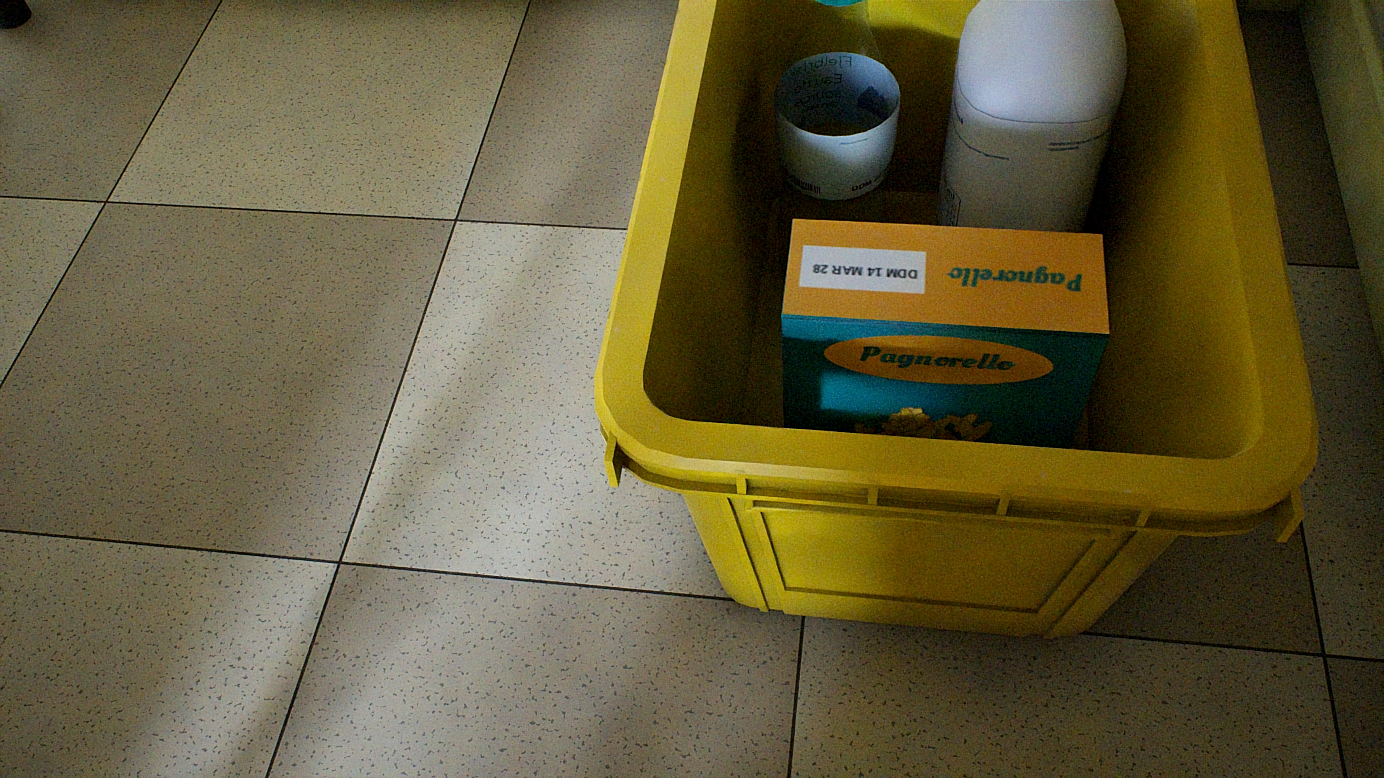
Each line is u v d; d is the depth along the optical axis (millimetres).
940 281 464
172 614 620
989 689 566
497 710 577
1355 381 651
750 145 663
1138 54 622
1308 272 697
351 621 611
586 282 732
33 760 579
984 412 496
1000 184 586
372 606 615
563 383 689
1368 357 660
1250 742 543
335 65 871
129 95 868
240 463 672
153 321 739
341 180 800
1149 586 591
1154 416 525
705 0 567
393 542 636
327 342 719
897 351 469
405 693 586
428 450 668
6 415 704
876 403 501
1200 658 567
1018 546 484
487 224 767
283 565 632
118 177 818
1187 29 545
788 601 573
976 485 405
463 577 621
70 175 822
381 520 644
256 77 870
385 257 757
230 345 723
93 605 627
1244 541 601
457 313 725
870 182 619
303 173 807
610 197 773
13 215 803
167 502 661
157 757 576
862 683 572
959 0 635
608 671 585
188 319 738
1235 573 591
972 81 552
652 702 574
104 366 721
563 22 881
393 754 568
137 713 590
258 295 745
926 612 561
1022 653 575
